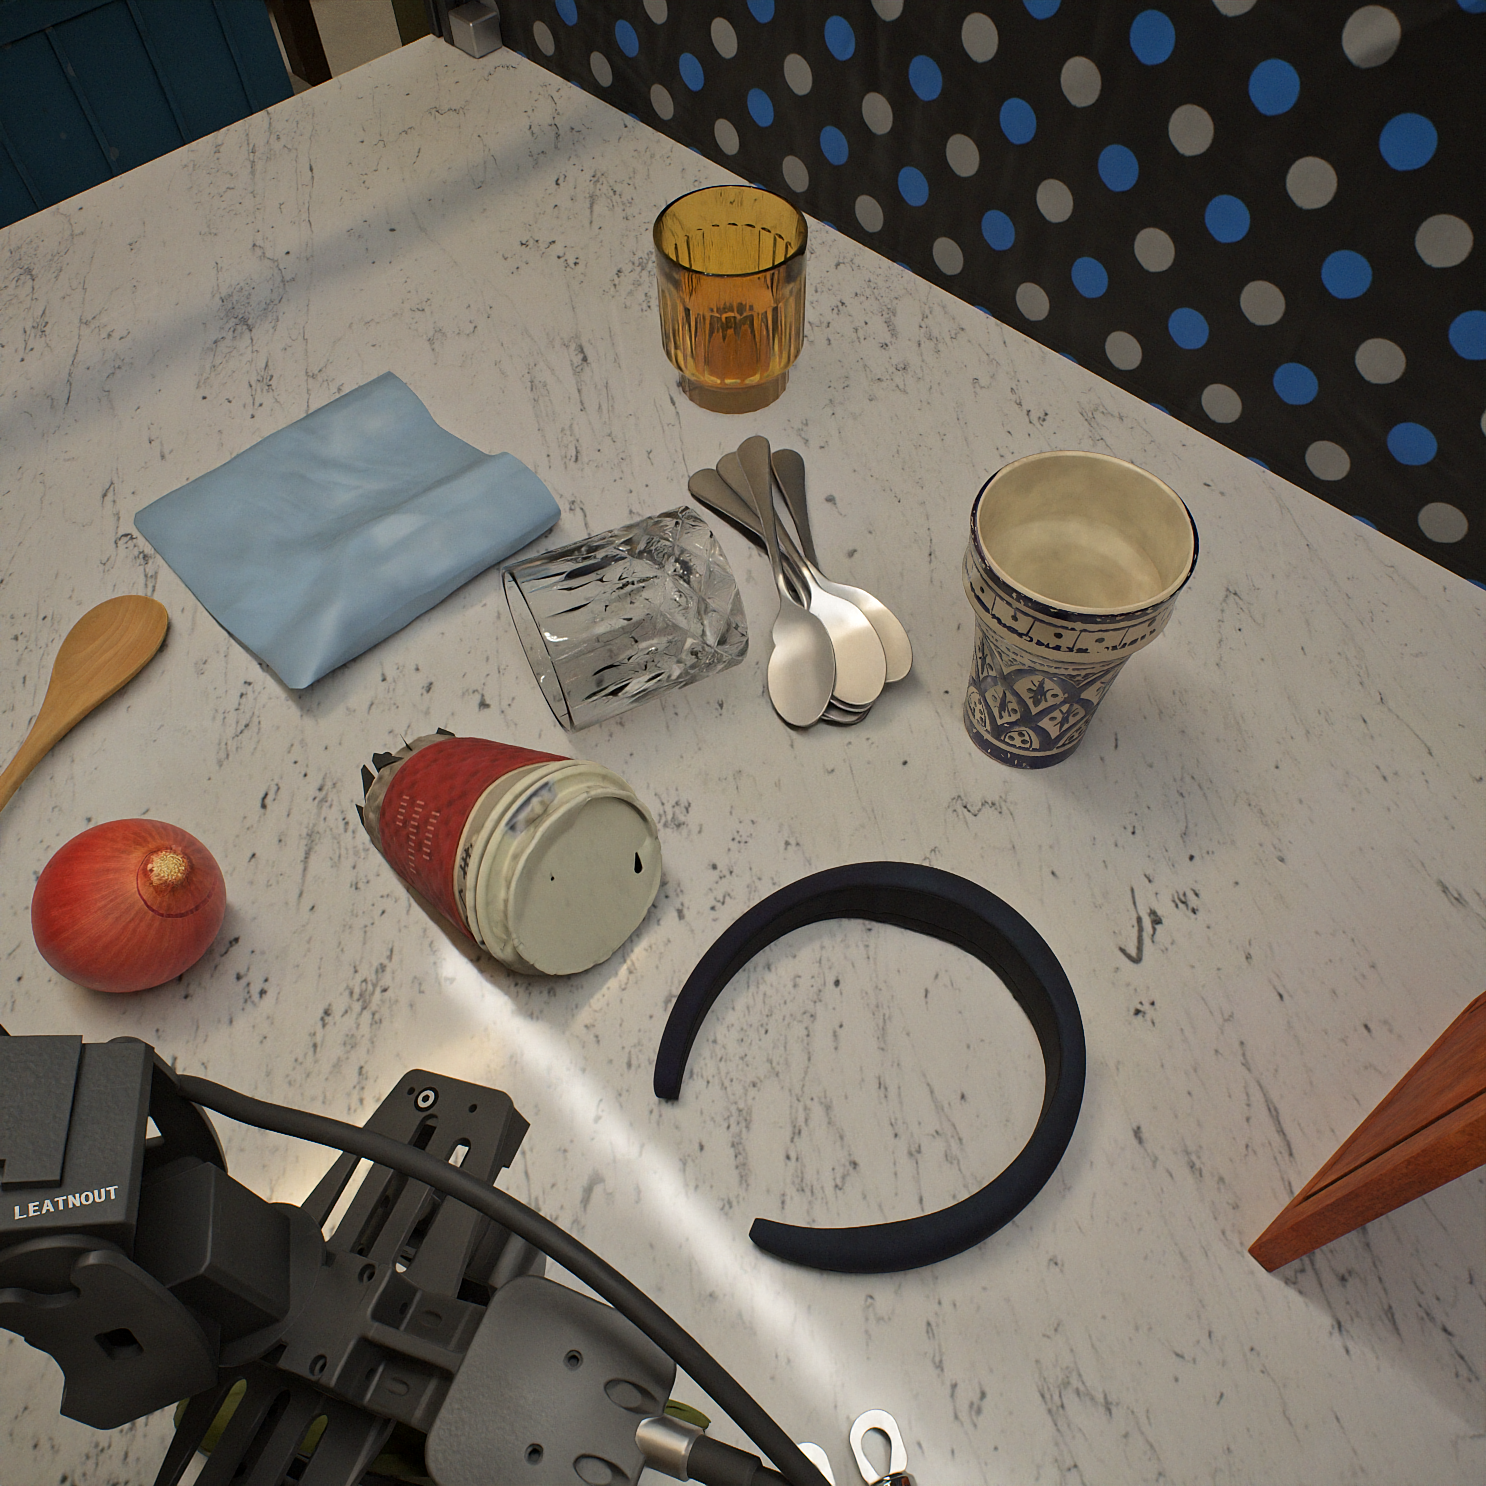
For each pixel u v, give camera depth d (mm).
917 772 565
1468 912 521
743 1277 443
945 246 745
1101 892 529
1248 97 556
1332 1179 415
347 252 799
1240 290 619
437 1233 337
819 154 774
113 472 684
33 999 507
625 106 886
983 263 731
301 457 674
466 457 671
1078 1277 441
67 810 559
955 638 609
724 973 493
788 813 553
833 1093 480
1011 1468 408
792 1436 414
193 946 479
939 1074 484
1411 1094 424
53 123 1108
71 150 1132
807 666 582
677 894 531
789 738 576
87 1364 258
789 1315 435
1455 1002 498
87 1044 264
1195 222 614
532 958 472
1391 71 507
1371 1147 401
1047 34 609
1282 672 595
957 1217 429
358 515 648
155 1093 286
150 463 688
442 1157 353
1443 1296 436
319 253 799
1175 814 550
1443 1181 326
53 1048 258
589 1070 487
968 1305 436
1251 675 594
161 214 826
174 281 783
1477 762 564
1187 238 623
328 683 598
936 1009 499
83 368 736
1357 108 525
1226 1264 443
